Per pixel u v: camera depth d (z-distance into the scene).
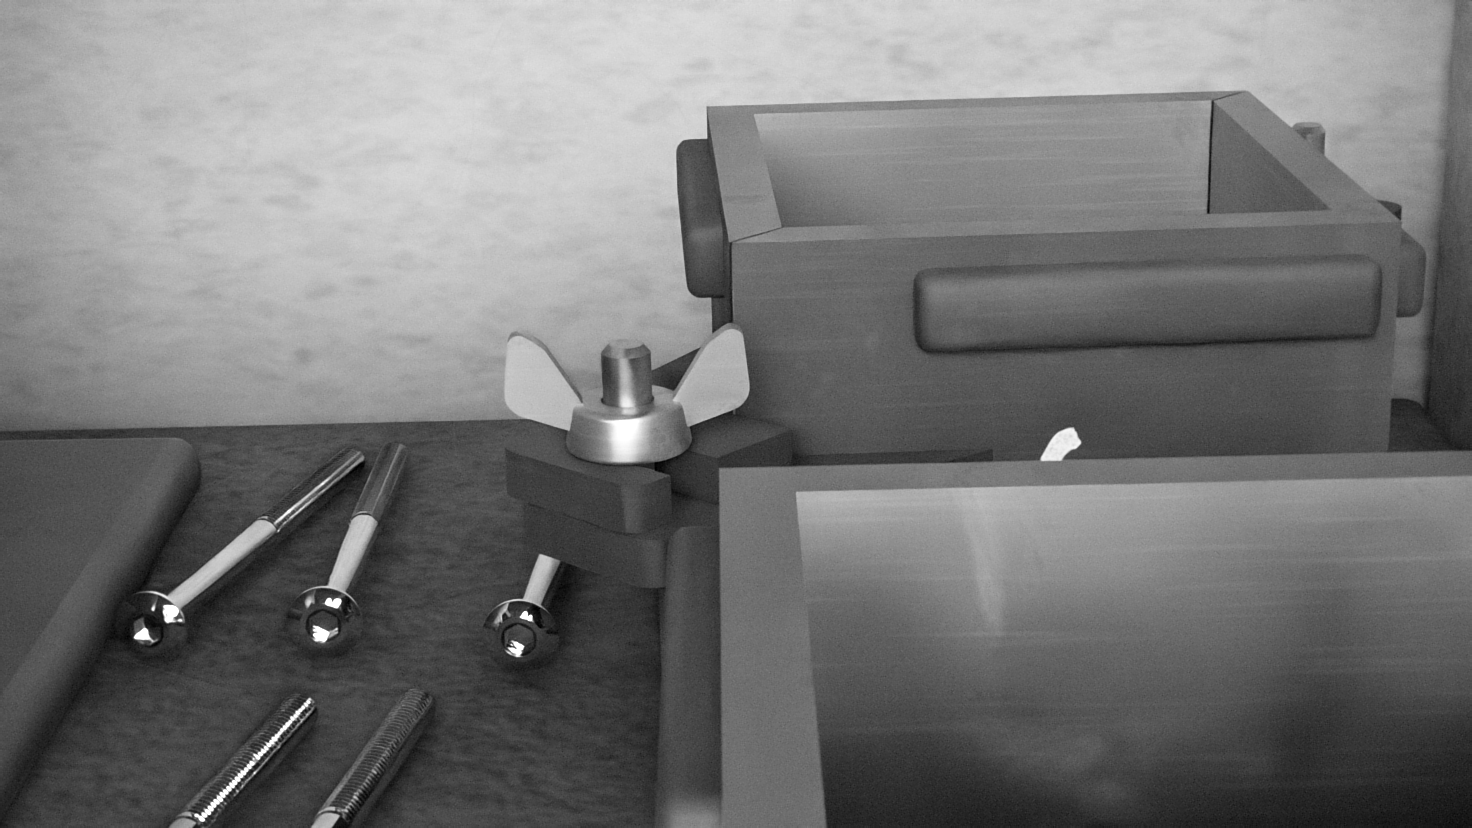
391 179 0.503
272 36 0.494
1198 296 0.326
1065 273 0.326
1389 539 0.242
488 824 0.349
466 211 0.506
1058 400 0.335
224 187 0.503
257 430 0.508
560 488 0.315
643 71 0.497
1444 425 0.501
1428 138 0.504
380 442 0.500
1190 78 0.499
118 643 0.410
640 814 0.351
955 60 0.498
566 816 0.351
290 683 0.394
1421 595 0.244
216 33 0.494
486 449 0.495
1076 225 0.331
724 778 0.184
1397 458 0.245
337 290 0.510
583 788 0.359
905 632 0.244
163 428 0.511
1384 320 0.334
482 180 0.504
